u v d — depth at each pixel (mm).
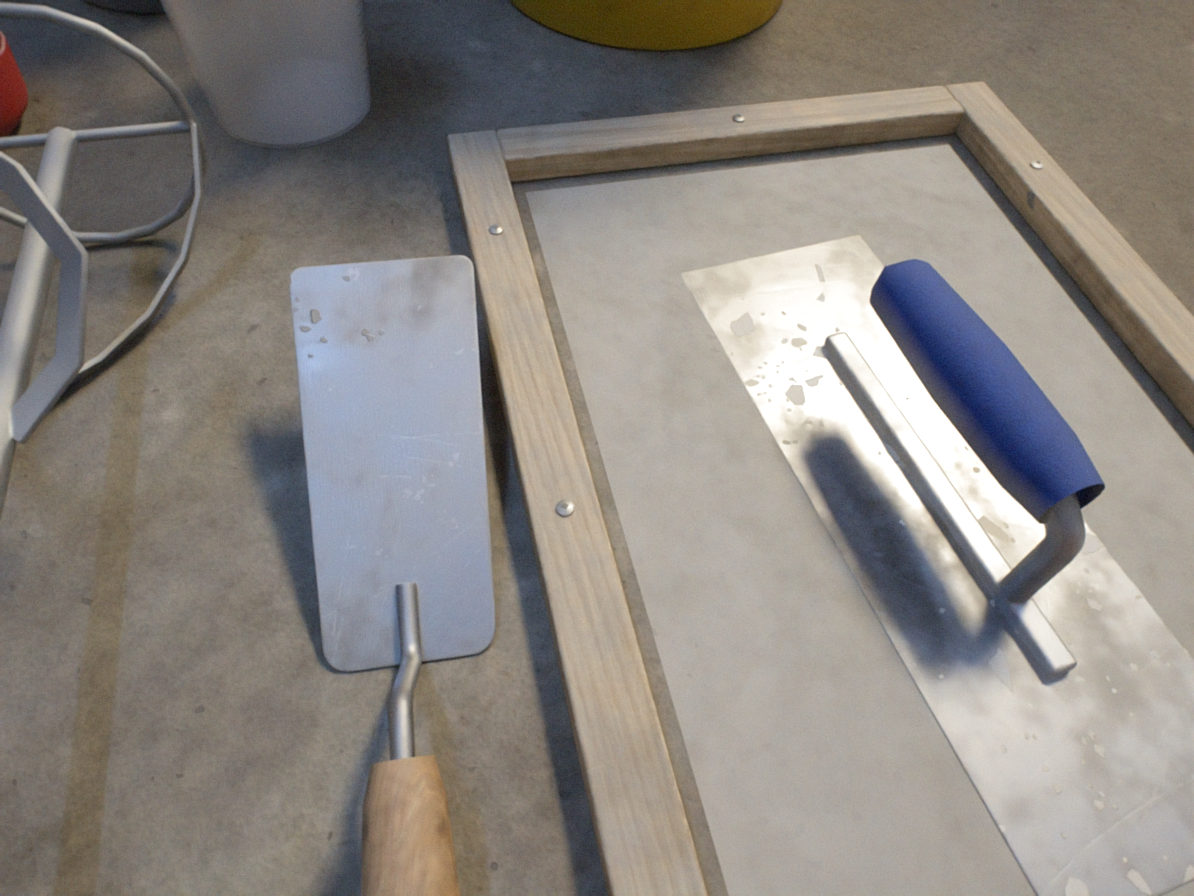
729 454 374
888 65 577
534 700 306
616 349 409
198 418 375
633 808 269
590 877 273
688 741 299
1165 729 309
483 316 414
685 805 287
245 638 315
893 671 318
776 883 273
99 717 296
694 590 334
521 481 345
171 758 289
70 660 308
